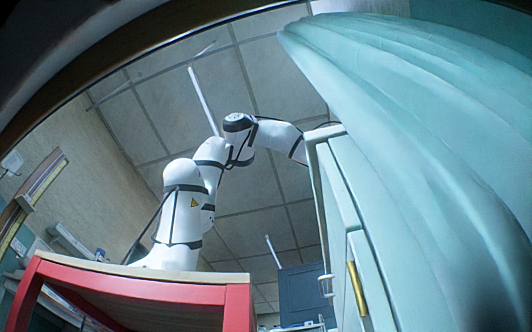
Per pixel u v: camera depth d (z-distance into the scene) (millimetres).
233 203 3282
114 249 2157
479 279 79
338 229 268
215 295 249
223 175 2958
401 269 162
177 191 520
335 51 425
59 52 52
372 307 149
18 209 1126
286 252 4127
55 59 56
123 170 2605
